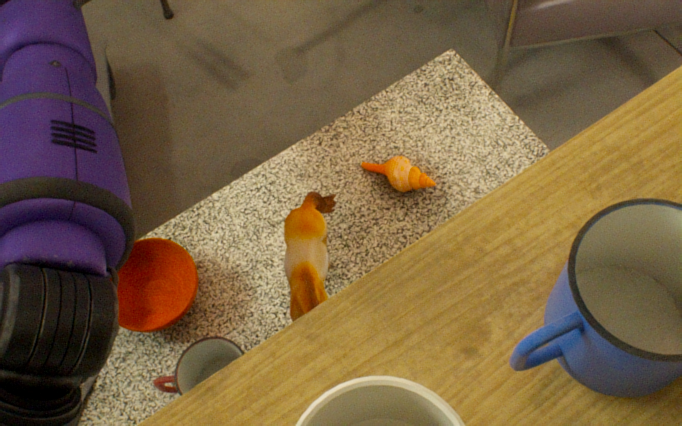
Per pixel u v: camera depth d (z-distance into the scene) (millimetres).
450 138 1061
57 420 621
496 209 483
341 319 460
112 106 2230
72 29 811
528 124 2101
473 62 2200
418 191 1031
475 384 438
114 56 2307
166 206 2078
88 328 599
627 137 498
